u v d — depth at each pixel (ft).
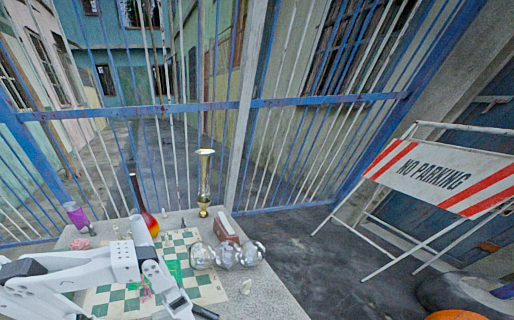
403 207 5.348
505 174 2.720
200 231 2.193
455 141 4.221
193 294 1.507
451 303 3.532
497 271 3.916
